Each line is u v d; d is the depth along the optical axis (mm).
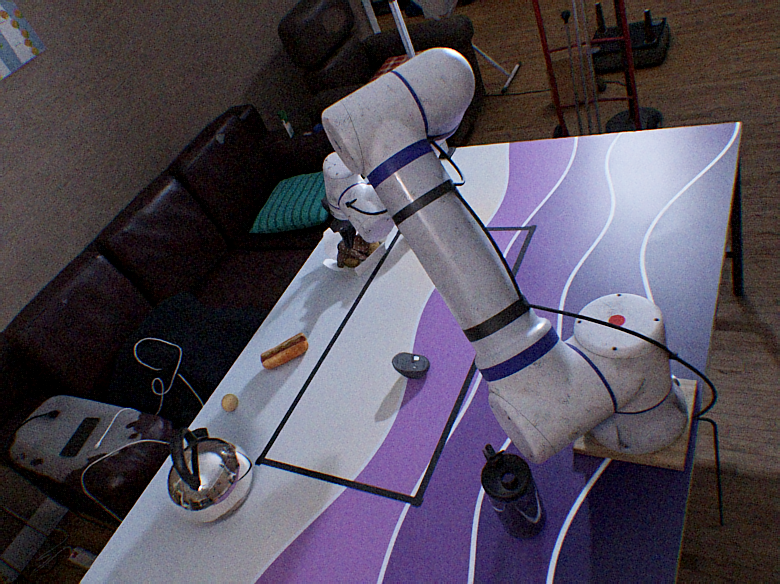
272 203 3010
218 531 1543
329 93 3627
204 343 2393
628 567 1144
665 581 1105
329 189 1775
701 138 1950
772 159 2805
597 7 3905
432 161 1142
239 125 3139
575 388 1129
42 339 2345
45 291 2423
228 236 3088
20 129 2636
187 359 2344
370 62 4085
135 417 2124
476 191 2192
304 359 1887
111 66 2975
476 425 1490
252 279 2806
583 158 2102
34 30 2668
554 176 2088
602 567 1160
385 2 6618
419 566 1291
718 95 3299
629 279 1643
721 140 1908
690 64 3613
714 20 3873
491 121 3979
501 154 2305
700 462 1956
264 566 1425
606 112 3572
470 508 1343
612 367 1137
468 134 3967
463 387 1587
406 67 1150
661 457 1251
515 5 5240
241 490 1545
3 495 2630
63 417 2272
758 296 2315
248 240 3084
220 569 1462
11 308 2633
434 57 1146
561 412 1121
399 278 2000
